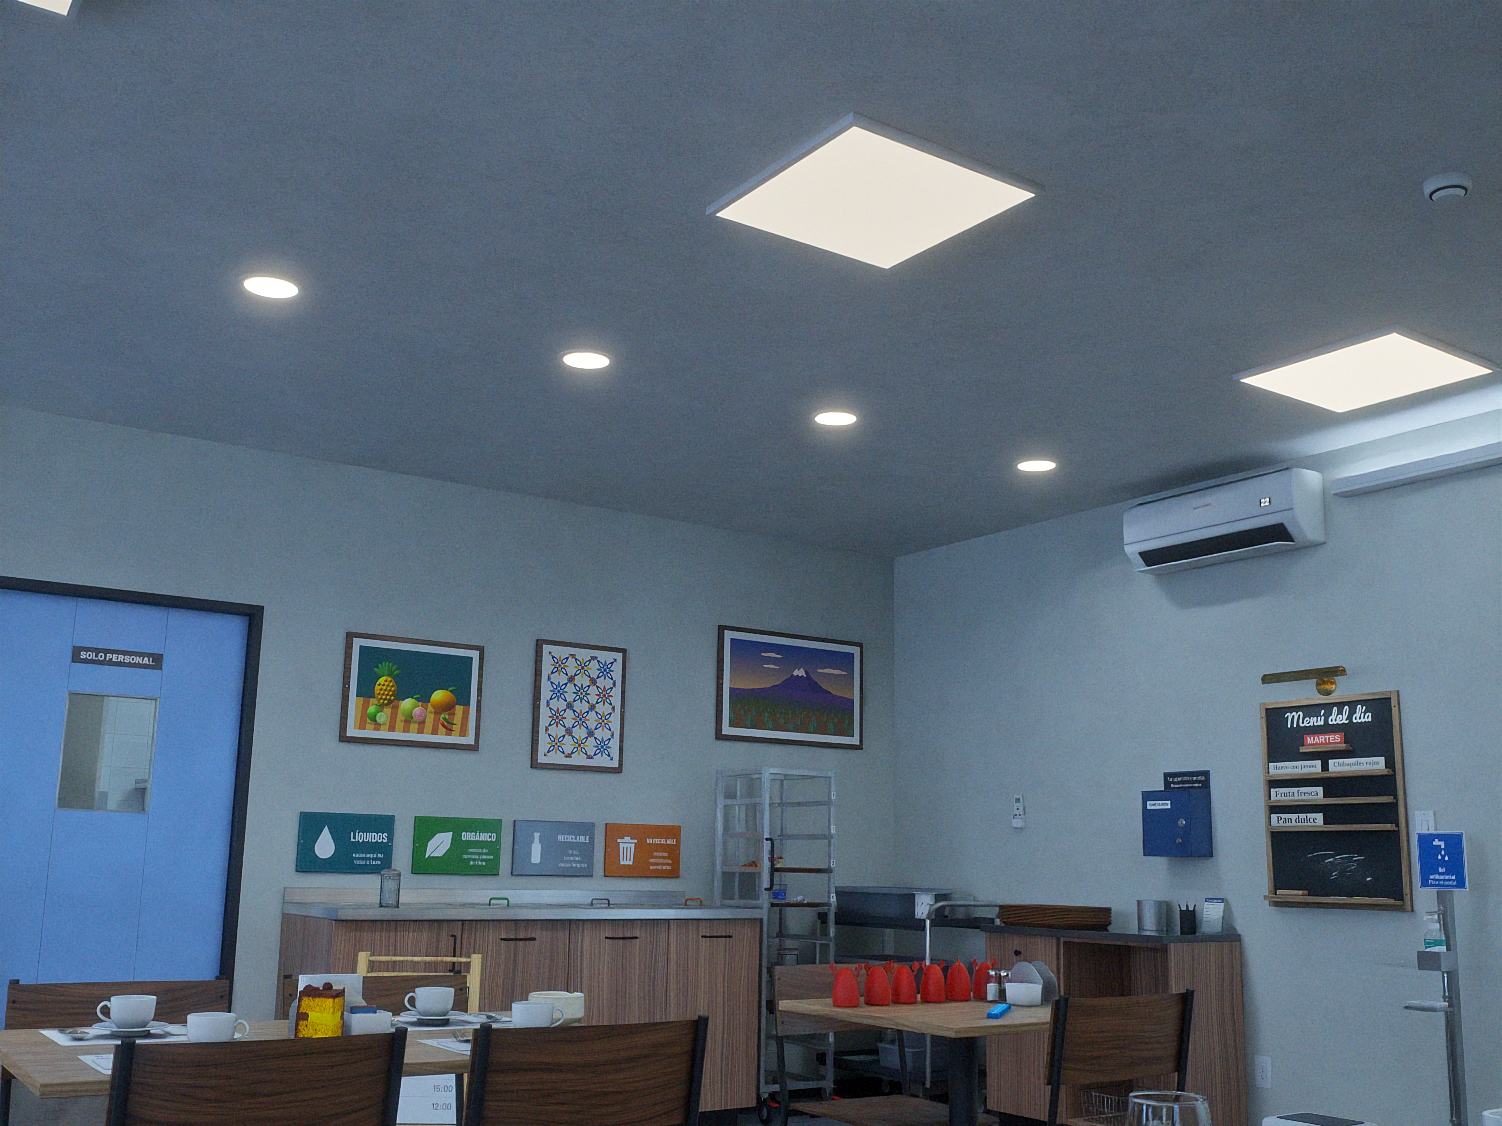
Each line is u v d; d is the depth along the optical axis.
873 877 7.433
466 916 5.473
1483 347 4.532
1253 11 2.782
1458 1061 4.776
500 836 6.290
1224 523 5.814
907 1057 6.445
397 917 5.321
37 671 5.411
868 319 4.418
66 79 3.109
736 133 3.302
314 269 4.116
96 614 5.561
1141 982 6.078
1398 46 2.885
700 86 3.103
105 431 5.630
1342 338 4.486
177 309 4.437
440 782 6.191
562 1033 2.548
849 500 6.624
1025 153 3.366
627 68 3.037
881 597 7.752
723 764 7.021
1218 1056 5.539
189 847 5.623
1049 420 5.379
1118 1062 3.337
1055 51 2.939
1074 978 5.942
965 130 3.266
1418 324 4.355
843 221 3.691
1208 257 3.915
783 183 3.490
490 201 3.669
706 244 3.903
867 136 3.255
